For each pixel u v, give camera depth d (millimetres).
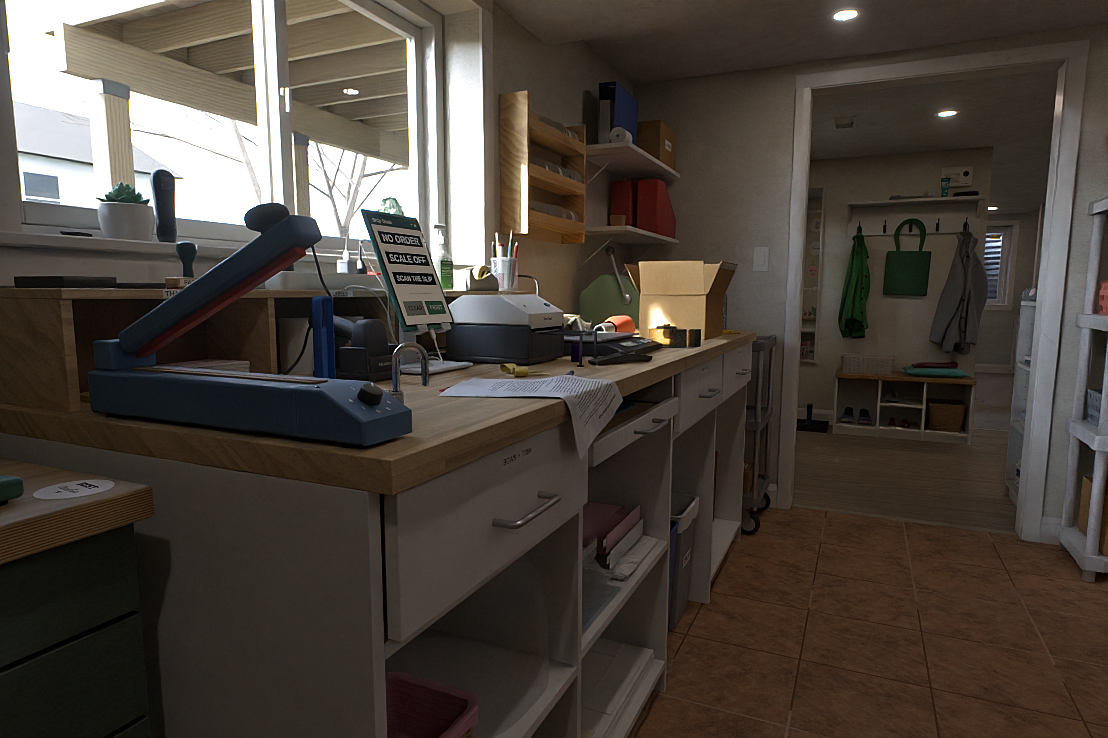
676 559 2049
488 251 2147
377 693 675
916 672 1874
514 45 2253
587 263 2951
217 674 770
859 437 4927
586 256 2936
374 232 1268
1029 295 3193
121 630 726
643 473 1727
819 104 3707
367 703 676
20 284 901
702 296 2205
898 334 5140
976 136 4447
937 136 4451
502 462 849
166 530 779
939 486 3682
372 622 661
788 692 1777
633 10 2167
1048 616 2202
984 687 1803
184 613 782
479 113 2083
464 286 1776
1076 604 2288
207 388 744
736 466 2817
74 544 677
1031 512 2855
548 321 1492
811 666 1902
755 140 3161
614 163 2938
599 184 3028
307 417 686
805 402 5481
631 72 3180
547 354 1497
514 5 2133
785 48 2861
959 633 2090
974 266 4811
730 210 3245
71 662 681
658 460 1706
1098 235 2603
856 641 2039
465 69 2086
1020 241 8699
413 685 972
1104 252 2663
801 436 4954
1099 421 2416
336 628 682
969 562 2642
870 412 5264
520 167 2177
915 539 2887
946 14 2506
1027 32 2676
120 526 689
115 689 724
